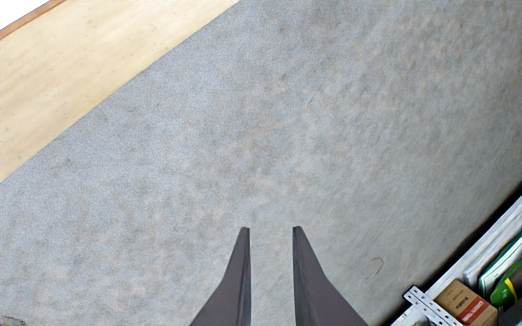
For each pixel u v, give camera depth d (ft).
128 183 4.103
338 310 0.430
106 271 4.384
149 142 4.037
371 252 6.517
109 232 4.217
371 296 7.060
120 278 4.505
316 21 4.364
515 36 6.134
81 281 4.284
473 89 6.124
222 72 4.102
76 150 3.721
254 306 5.728
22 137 0.683
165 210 4.433
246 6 3.933
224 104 4.258
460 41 5.561
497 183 7.645
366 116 5.270
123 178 4.056
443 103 5.905
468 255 7.550
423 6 4.984
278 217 5.252
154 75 3.791
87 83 0.700
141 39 0.714
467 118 6.338
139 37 0.711
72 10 0.641
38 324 4.234
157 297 4.858
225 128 4.378
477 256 7.694
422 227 6.945
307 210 5.447
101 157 3.863
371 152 5.582
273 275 5.649
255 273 5.468
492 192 7.685
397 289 7.390
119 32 0.691
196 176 4.447
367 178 5.755
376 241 6.460
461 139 6.479
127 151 3.965
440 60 5.516
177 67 3.864
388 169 5.894
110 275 4.428
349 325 0.414
